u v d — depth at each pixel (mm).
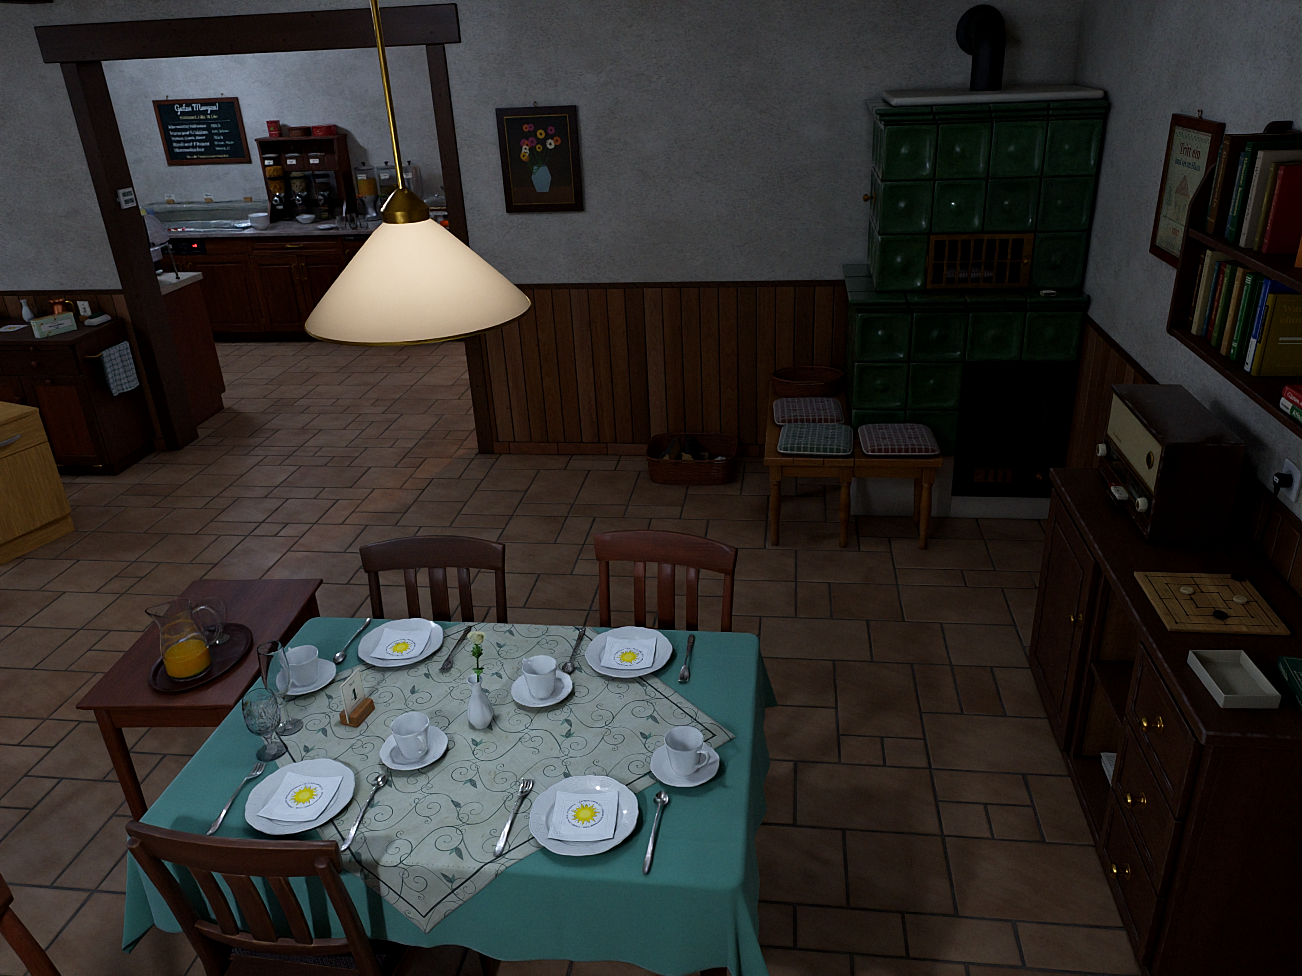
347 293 1621
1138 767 2280
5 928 1635
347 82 7526
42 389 5217
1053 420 4267
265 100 7669
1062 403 4230
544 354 5208
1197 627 2205
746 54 4462
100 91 5058
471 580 4199
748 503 4772
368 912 1836
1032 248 4065
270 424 6111
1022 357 4168
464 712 2169
